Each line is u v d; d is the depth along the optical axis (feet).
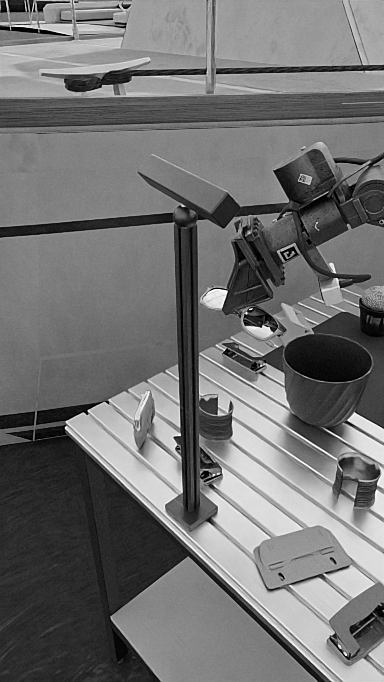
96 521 3.855
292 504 2.904
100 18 24.021
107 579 4.219
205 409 3.406
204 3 8.001
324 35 6.797
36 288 5.229
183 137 4.430
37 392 6.421
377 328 4.190
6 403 6.494
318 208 2.405
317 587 2.503
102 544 4.005
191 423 2.522
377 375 3.836
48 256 4.990
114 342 5.982
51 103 4.082
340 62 6.768
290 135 4.612
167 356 6.364
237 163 4.696
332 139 4.721
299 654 2.322
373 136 4.814
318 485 3.011
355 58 6.608
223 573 2.606
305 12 6.874
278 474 3.096
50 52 8.712
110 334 5.881
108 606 4.378
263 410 3.547
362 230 5.603
